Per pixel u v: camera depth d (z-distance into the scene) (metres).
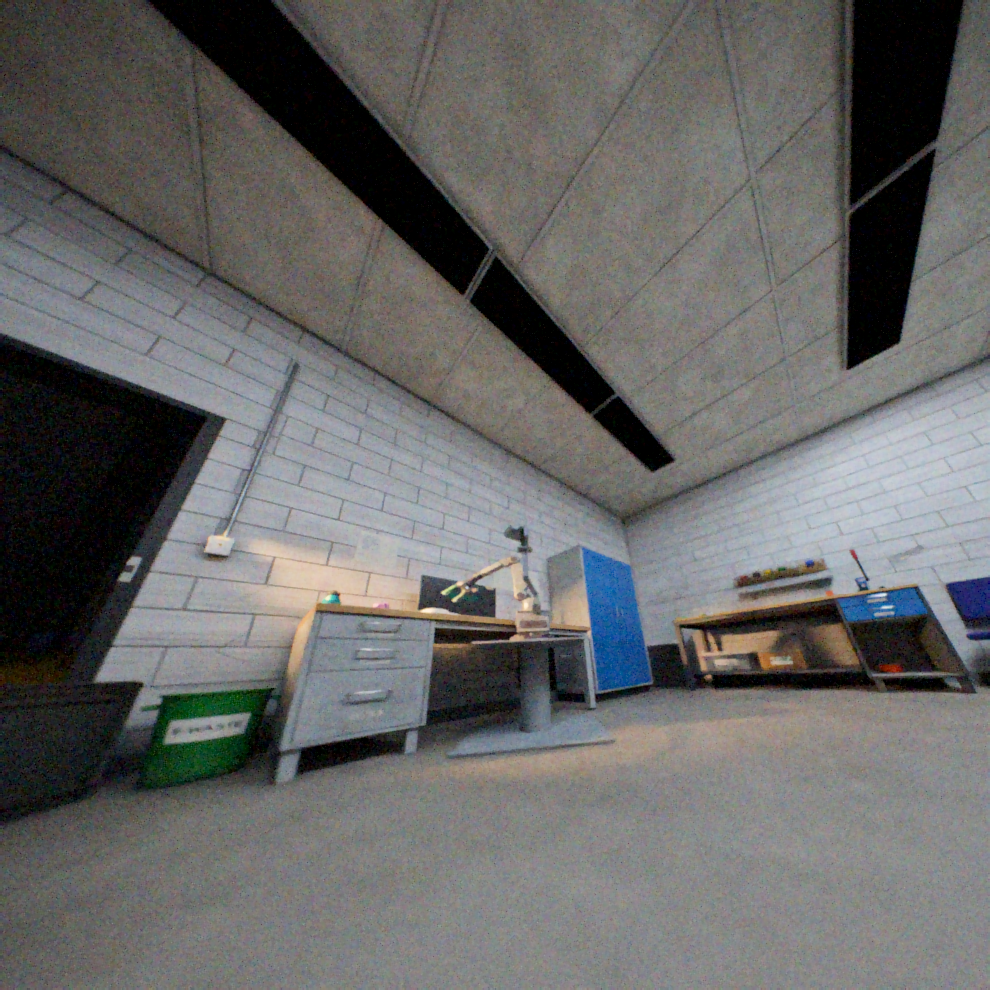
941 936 0.288
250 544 1.385
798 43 1.100
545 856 0.446
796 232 1.595
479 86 1.145
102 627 1.032
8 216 1.174
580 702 2.274
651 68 1.128
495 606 2.113
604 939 0.306
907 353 2.290
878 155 1.331
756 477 3.390
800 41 1.097
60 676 2.521
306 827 0.578
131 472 3.453
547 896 0.368
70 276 1.243
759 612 2.430
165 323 1.416
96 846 0.553
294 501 1.565
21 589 2.637
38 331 1.137
